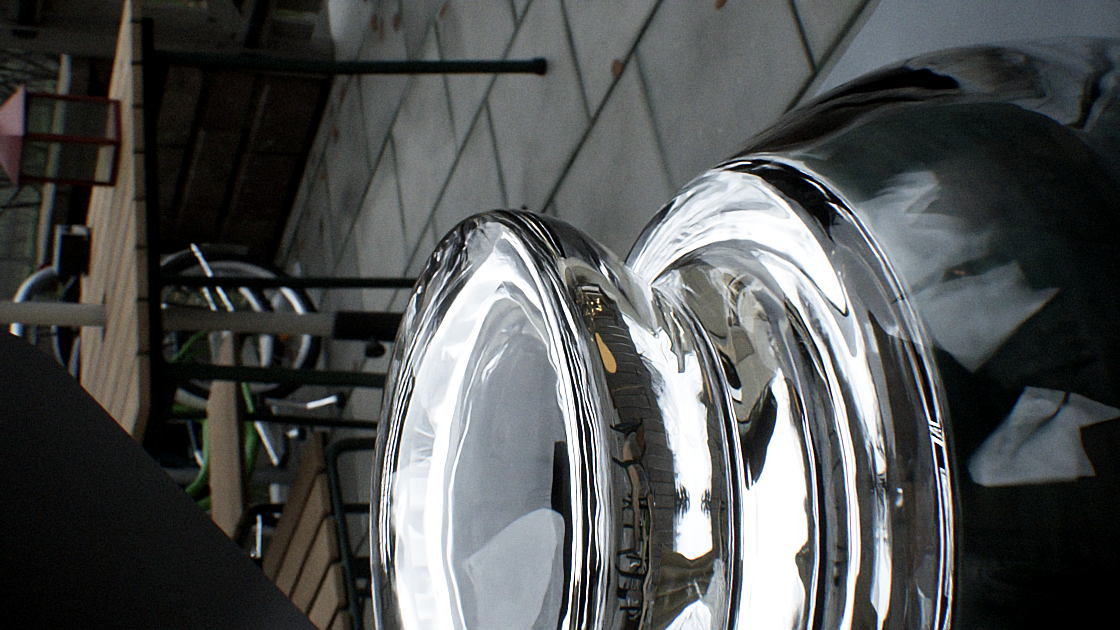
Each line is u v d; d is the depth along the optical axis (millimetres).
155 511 93
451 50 3358
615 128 2497
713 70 2182
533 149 2844
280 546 2550
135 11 2523
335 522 2301
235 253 4343
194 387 4055
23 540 77
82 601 74
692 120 2235
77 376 3946
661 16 2355
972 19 214
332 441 4169
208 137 4518
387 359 3700
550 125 2770
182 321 2665
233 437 3014
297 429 4484
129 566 82
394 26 3800
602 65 2562
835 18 1885
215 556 92
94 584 77
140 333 2181
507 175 2970
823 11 1912
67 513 84
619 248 2454
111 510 89
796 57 1967
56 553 78
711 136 2176
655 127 2360
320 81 4462
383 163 3838
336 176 4301
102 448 99
